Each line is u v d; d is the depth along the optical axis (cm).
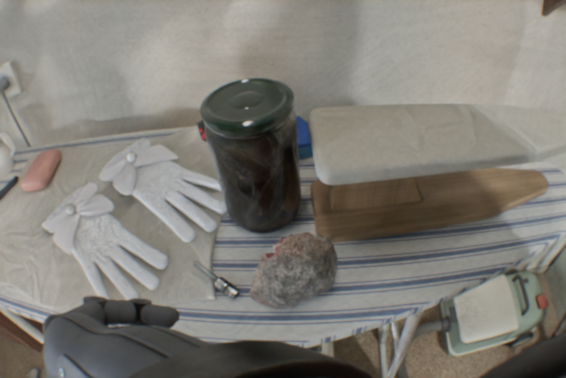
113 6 47.6
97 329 7.8
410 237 34.9
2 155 49.8
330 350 82.0
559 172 38.0
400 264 32.7
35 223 41.9
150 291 33.1
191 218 39.1
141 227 39.8
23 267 35.9
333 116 33.0
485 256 31.3
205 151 49.0
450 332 92.3
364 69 55.4
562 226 31.3
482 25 45.7
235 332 29.5
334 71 56.1
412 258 32.9
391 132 30.4
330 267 29.6
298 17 49.5
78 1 46.0
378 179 28.4
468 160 27.2
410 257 33.1
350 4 47.2
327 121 32.5
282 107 27.9
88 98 61.2
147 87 59.7
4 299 32.1
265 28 51.2
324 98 60.2
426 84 56.0
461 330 84.1
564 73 47.7
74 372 6.3
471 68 52.2
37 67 55.0
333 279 30.2
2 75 53.9
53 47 52.2
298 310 30.6
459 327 85.3
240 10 49.1
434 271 31.4
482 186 36.8
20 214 43.7
